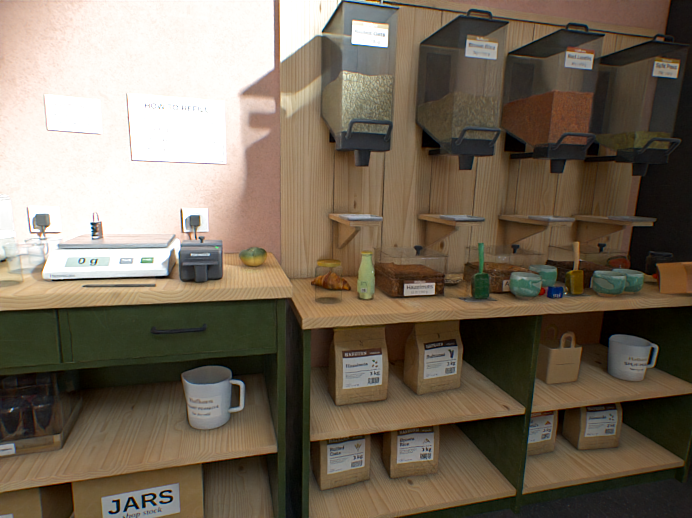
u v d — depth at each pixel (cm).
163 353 112.2
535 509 163.4
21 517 120.8
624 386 171.2
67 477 113.0
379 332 153.7
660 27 192.4
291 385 153.5
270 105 156.3
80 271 112.0
